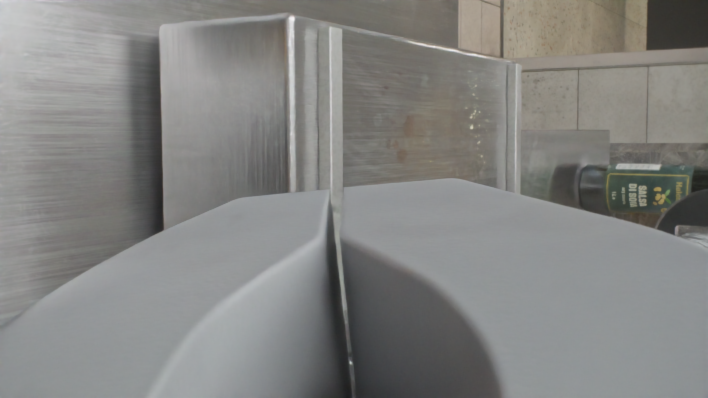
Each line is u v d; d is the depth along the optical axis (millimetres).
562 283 62
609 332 54
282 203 98
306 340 79
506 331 56
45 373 56
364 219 86
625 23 5289
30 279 409
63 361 58
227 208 98
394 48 511
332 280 91
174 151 459
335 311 92
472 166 622
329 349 85
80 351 59
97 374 55
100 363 57
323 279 82
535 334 55
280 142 423
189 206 456
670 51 3002
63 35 422
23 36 402
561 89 3209
